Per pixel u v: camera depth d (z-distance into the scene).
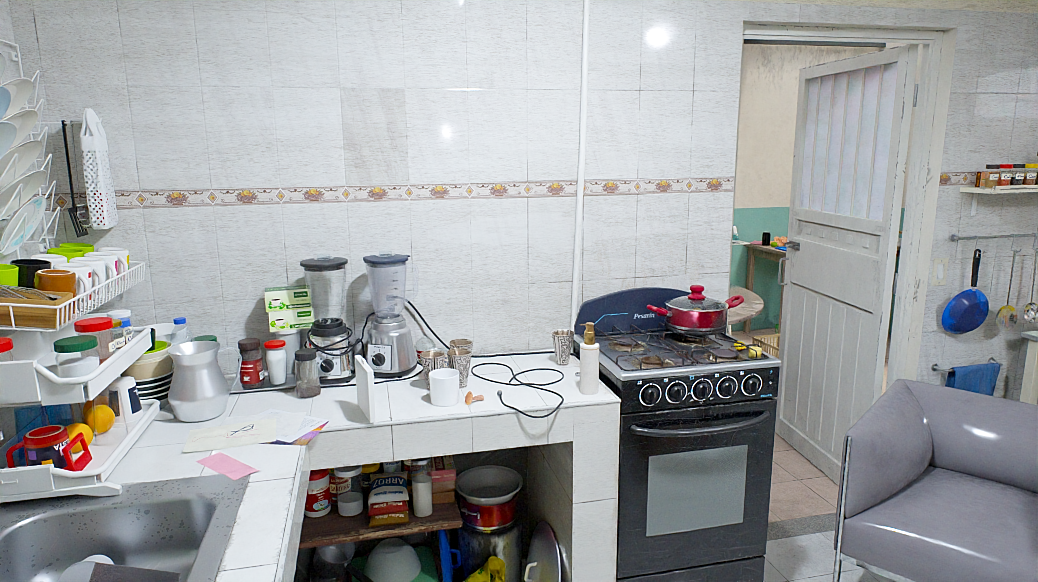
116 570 1.212
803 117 3.391
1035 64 2.587
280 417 1.767
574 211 2.284
